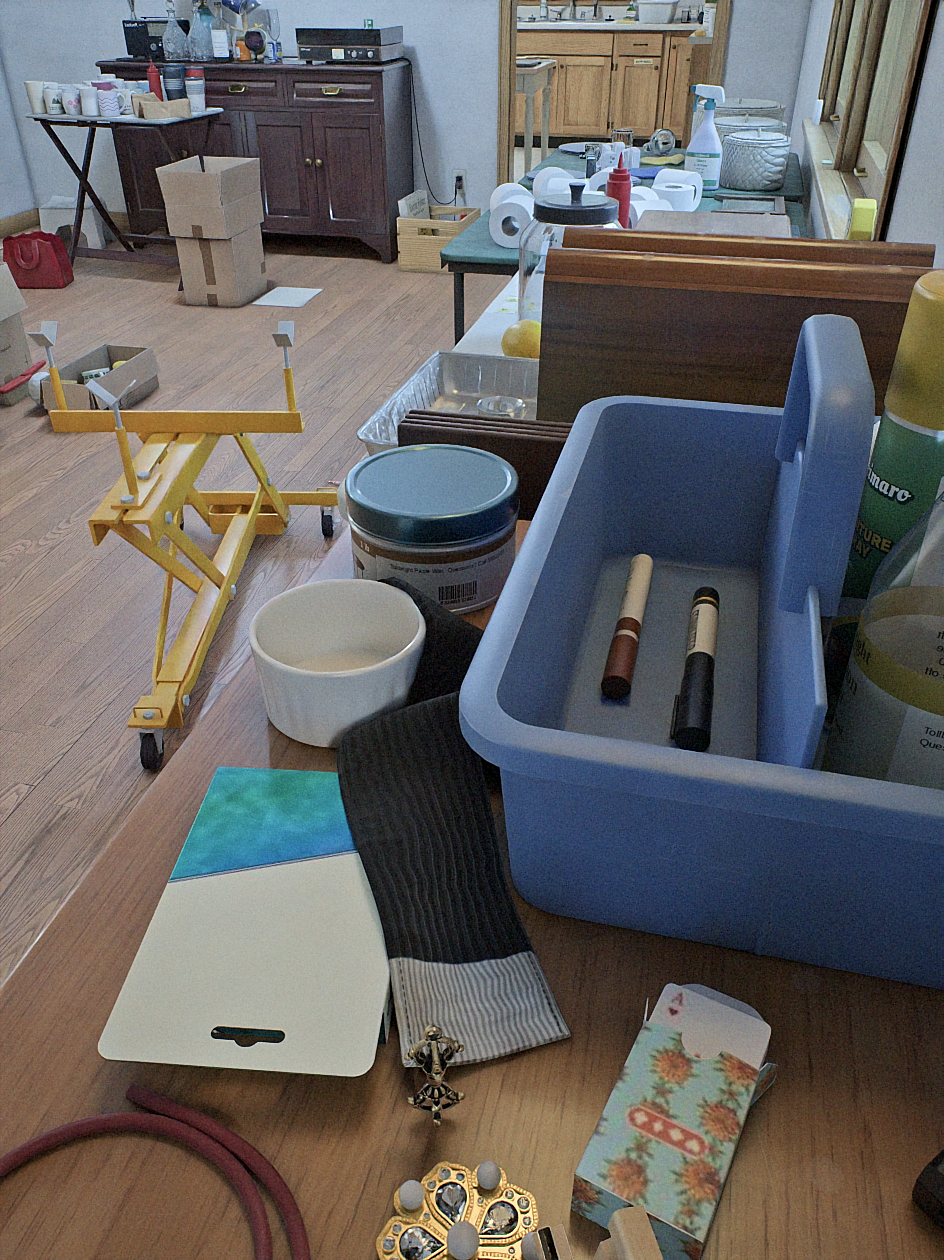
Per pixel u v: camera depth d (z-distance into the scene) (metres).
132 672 2.099
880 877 0.339
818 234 2.430
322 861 0.397
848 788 0.311
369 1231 0.300
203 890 0.385
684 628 0.572
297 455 3.044
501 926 0.390
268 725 0.503
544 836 0.370
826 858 0.340
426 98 4.997
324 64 4.616
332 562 0.643
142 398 3.456
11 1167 0.314
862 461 0.351
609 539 0.631
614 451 0.604
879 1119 0.329
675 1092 0.313
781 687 0.411
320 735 0.481
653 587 0.610
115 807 1.758
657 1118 0.306
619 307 0.780
